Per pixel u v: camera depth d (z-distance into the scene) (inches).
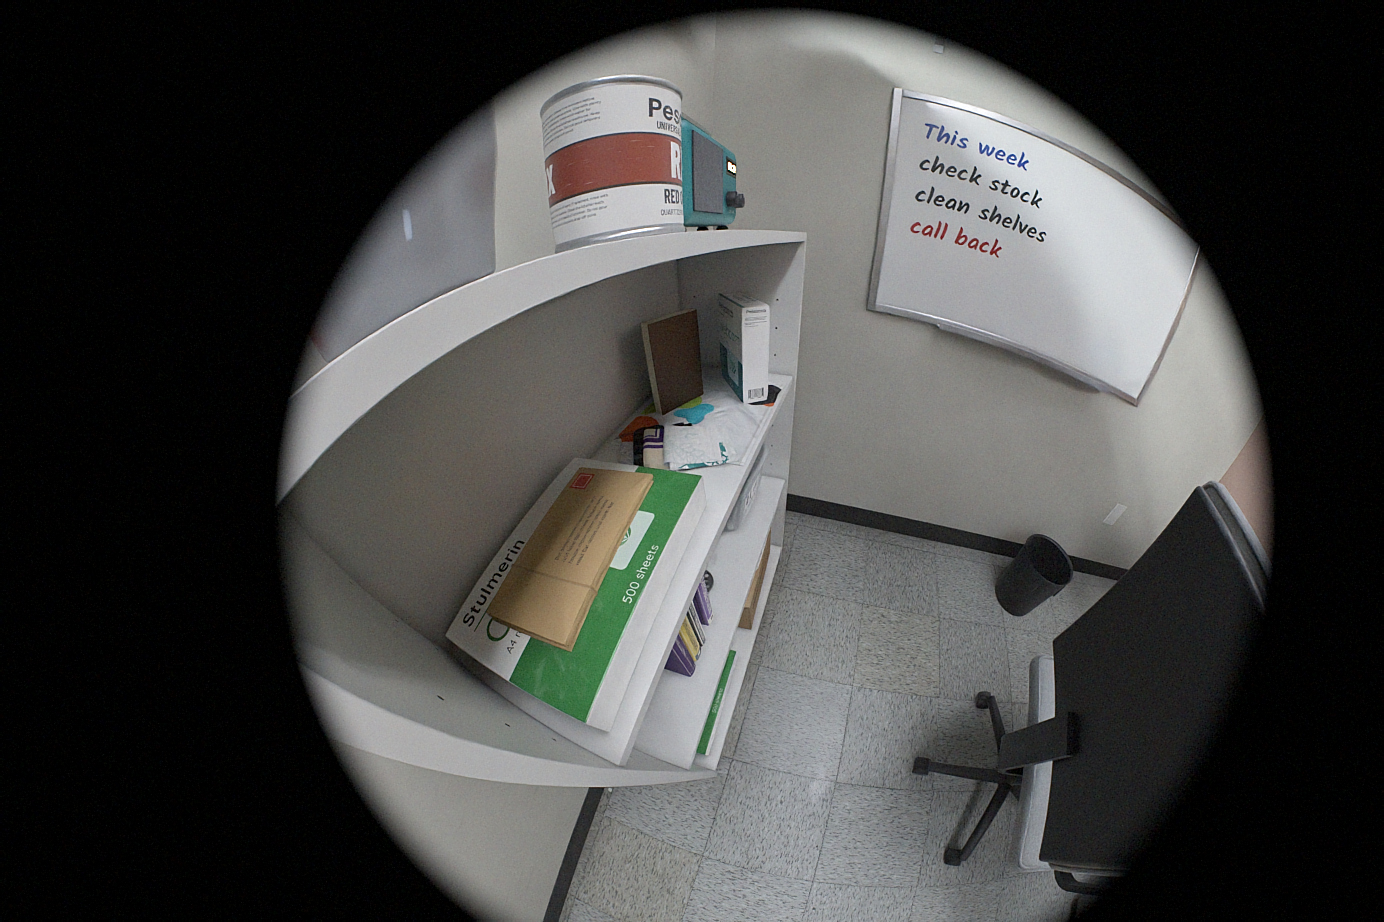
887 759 30.86
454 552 10.79
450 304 2.23
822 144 19.22
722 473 19.13
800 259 21.03
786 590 46.43
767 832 25.34
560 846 17.92
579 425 18.27
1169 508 32.02
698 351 22.87
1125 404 26.52
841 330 33.71
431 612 9.49
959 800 26.41
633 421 22.87
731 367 24.71
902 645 40.86
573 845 19.73
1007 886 17.20
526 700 9.75
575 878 18.37
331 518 4.69
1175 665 6.75
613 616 10.70
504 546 12.34
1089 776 9.04
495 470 12.68
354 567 5.71
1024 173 15.02
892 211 22.62
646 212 6.13
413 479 8.24
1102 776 8.17
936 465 43.06
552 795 18.31
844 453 45.88
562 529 12.57
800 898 19.95
